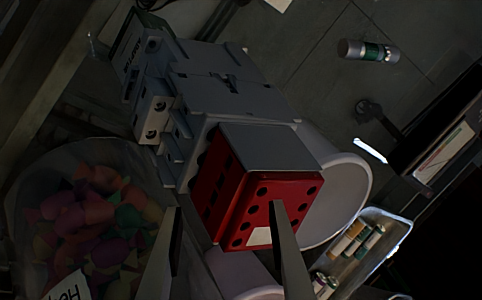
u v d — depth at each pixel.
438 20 1.865
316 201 0.426
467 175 2.479
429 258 2.496
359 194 0.403
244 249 0.260
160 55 0.301
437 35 1.913
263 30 1.545
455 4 1.854
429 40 1.910
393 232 0.571
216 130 0.254
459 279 2.383
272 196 0.244
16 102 0.305
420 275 2.504
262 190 0.259
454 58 2.042
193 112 0.253
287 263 0.180
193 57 0.297
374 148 2.171
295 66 1.691
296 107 1.810
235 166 0.240
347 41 0.368
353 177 0.403
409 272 2.542
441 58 2.006
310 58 1.699
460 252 2.410
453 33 1.947
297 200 0.255
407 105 2.091
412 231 2.584
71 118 0.664
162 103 0.275
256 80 0.307
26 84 0.301
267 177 0.237
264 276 0.438
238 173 0.238
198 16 0.914
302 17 1.581
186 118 0.272
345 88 1.864
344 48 0.371
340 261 0.577
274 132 0.269
